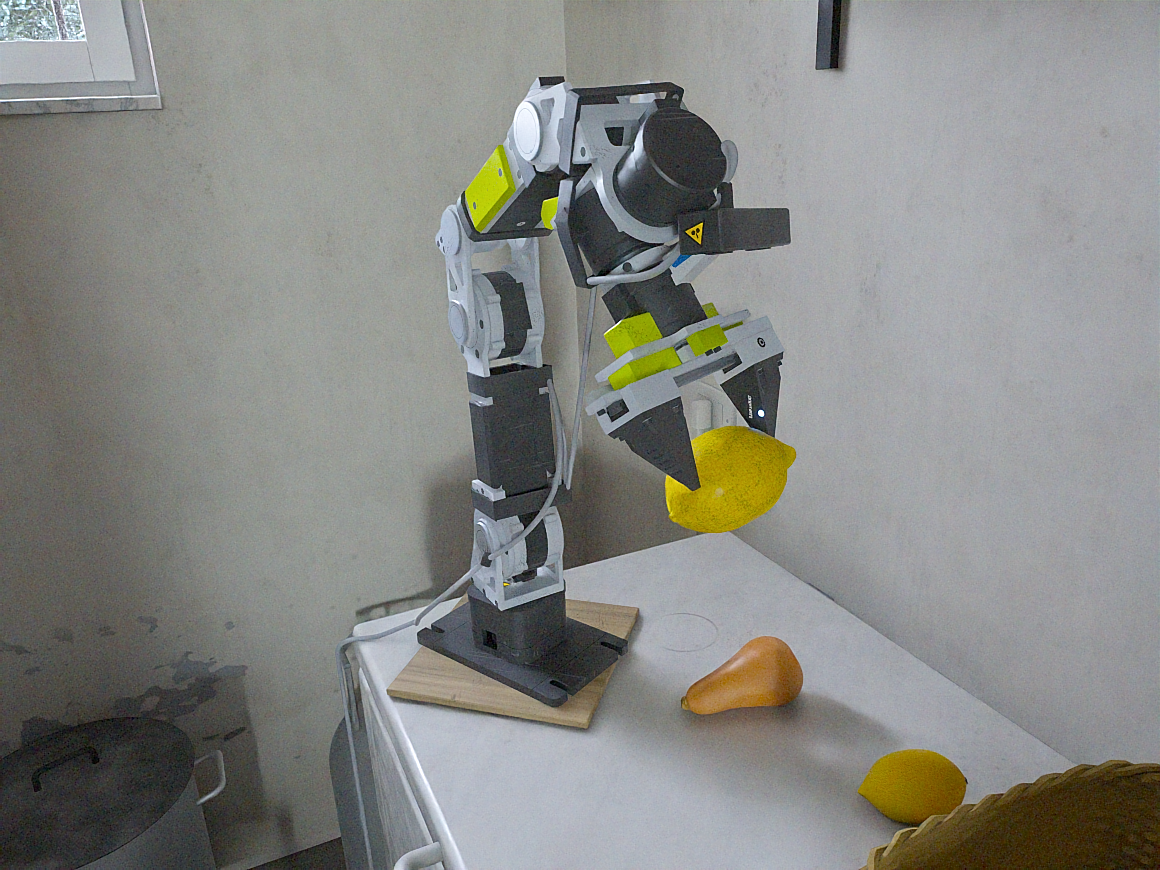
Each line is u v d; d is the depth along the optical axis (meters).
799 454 1.174
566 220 0.626
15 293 1.340
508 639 0.929
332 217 1.500
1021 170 0.799
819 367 1.105
